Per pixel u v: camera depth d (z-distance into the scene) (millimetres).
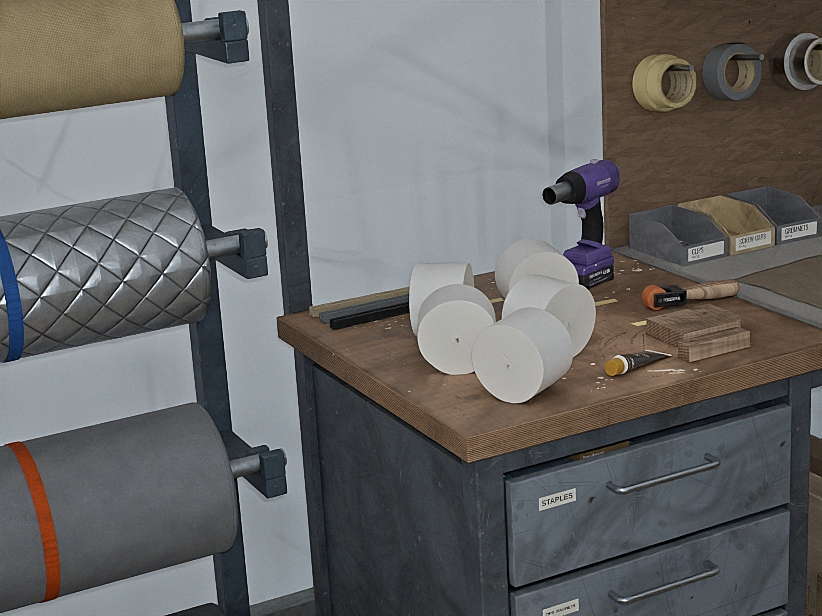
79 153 3180
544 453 2540
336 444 3017
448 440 2478
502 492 2514
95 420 3340
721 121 3413
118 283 2462
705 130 3399
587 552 2612
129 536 2558
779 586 2844
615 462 2592
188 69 2778
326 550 3175
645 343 2780
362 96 3442
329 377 2983
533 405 2530
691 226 3340
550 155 3708
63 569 2524
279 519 3611
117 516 2542
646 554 2681
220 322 2929
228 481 2625
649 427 2630
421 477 2702
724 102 3404
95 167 3203
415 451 2704
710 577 2758
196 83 2791
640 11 3244
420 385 2644
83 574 2553
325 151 3440
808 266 3156
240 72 3298
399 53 3458
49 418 3292
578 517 2585
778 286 3041
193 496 2598
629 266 3230
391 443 2787
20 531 2475
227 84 3291
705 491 2702
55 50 2346
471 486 2505
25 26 2330
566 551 2591
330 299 3533
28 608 3376
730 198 3410
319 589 3210
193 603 3561
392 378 2684
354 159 3476
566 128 3710
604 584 2647
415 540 2775
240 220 3381
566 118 3703
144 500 2562
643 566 2678
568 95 3690
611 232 3350
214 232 2809
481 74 3567
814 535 3071
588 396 2553
